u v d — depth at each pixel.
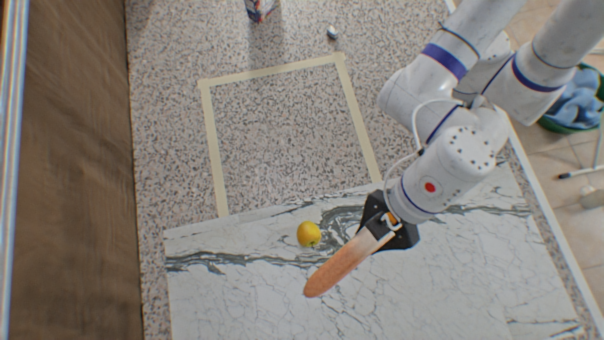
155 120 1.453
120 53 1.510
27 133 0.846
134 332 1.127
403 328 1.156
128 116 1.450
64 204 0.922
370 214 0.868
